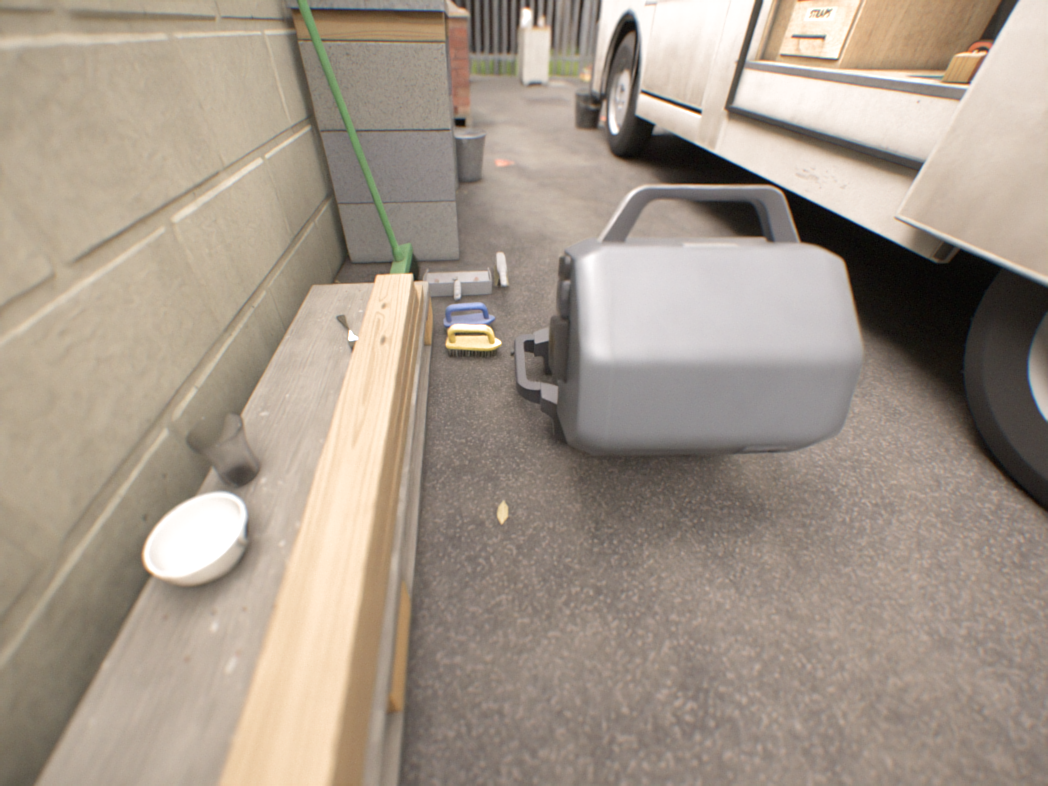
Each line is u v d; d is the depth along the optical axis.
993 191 0.789
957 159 0.843
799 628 0.648
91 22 0.556
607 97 3.025
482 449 0.916
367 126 1.333
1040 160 0.722
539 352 1.060
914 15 1.193
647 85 2.345
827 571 0.717
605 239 0.650
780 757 0.534
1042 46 0.713
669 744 0.543
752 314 0.593
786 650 0.625
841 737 0.549
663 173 2.690
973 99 0.812
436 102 1.312
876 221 1.076
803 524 0.785
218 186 0.823
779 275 0.607
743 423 0.616
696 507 0.812
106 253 0.561
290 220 1.144
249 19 0.982
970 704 0.577
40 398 0.464
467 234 1.858
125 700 0.448
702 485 0.851
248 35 0.969
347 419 0.607
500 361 1.156
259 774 0.319
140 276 0.613
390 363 0.709
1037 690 0.591
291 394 0.820
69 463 0.493
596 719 0.562
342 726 0.350
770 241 0.668
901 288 1.520
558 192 2.343
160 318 0.649
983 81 0.795
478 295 1.437
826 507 0.814
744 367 0.585
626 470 0.879
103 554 0.530
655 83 2.248
